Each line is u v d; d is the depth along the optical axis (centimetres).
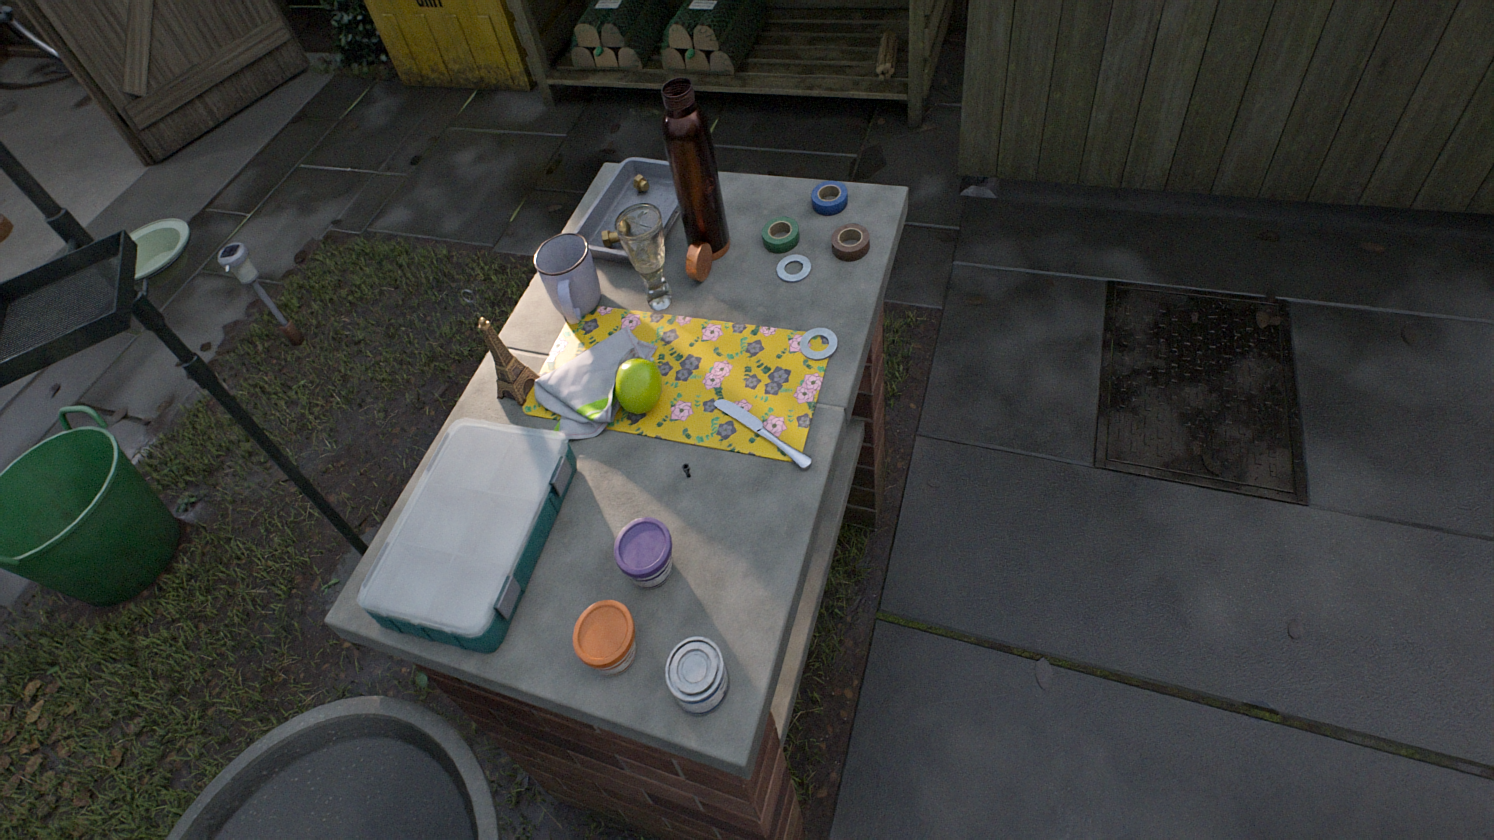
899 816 150.9
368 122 343.2
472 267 271.9
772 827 119.9
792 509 98.8
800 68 289.5
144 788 177.5
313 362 256.1
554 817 161.5
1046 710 157.6
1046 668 162.0
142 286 145.8
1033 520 182.0
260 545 216.0
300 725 102.8
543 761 135.1
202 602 207.2
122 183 347.2
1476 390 182.5
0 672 205.7
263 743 102.1
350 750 103.8
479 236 281.4
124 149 365.8
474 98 340.1
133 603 211.6
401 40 337.9
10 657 208.0
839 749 160.0
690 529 99.6
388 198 305.9
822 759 159.4
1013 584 173.9
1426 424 179.6
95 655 201.5
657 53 313.4
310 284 277.8
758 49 302.3
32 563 189.0
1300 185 214.3
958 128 271.6
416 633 95.8
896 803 152.3
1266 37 191.9
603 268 132.0
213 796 99.2
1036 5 204.3
